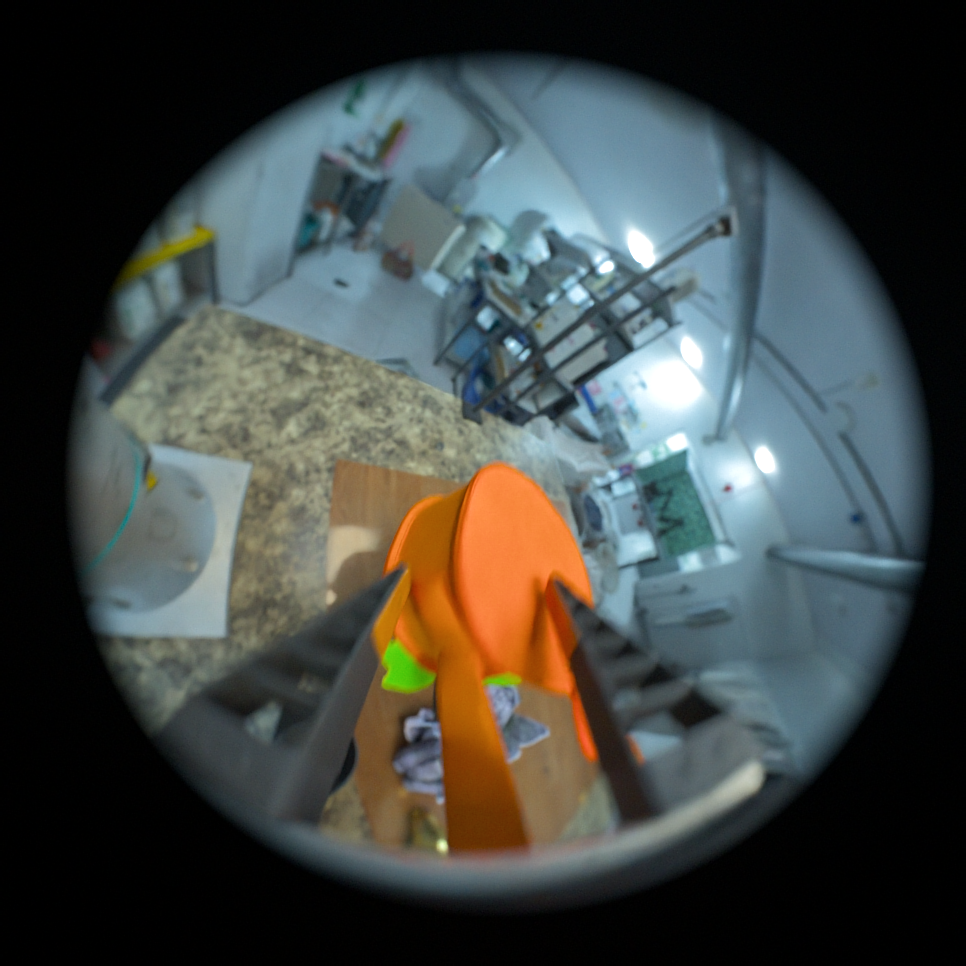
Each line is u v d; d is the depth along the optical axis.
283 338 0.257
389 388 0.400
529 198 2.369
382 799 0.119
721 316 1.716
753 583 2.331
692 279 0.737
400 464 0.361
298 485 0.230
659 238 1.697
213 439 0.159
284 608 0.170
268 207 0.431
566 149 1.382
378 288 1.775
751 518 2.581
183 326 0.130
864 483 0.635
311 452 0.256
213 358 0.166
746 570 2.470
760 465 2.451
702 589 2.941
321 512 0.242
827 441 0.955
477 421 0.556
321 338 1.147
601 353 1.223
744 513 2.686
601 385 5.403
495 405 2.049
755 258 0.625
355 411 0.329
